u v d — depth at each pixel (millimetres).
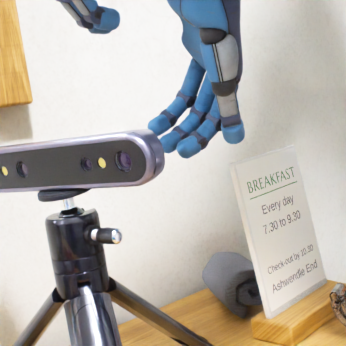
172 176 717
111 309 428
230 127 433
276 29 825
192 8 379
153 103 698
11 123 591
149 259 698
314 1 874
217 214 763
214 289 634
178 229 724
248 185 555
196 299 692
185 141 446
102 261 440
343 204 925
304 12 860
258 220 557
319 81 884
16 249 597
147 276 697
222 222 769
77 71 636
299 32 854
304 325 542
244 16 786
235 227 783
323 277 618
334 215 912
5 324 591
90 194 648
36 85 607
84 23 397
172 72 714
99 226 433
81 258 428
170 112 465
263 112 812
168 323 490
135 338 605
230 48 395
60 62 623
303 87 862
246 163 558
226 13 380
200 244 746
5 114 587
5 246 590
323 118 891
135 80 682
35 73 606
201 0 373
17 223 597
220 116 432
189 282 736
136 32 681
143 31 687
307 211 616
